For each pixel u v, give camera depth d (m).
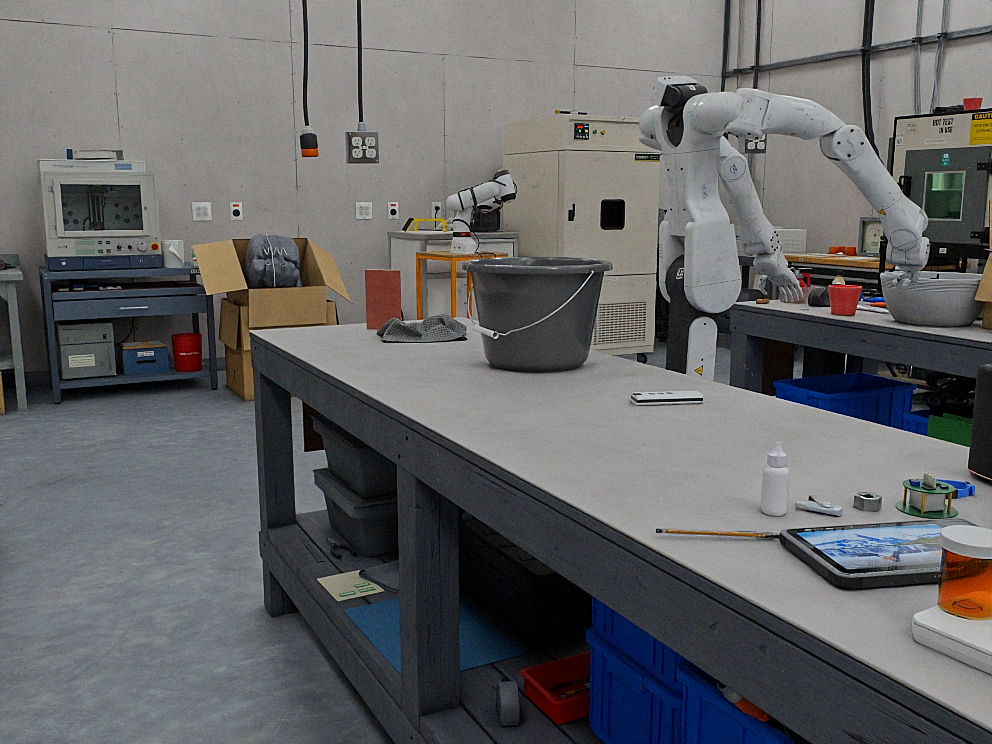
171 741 2.209
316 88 6.964
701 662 0.998
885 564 0.960
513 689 1.758
